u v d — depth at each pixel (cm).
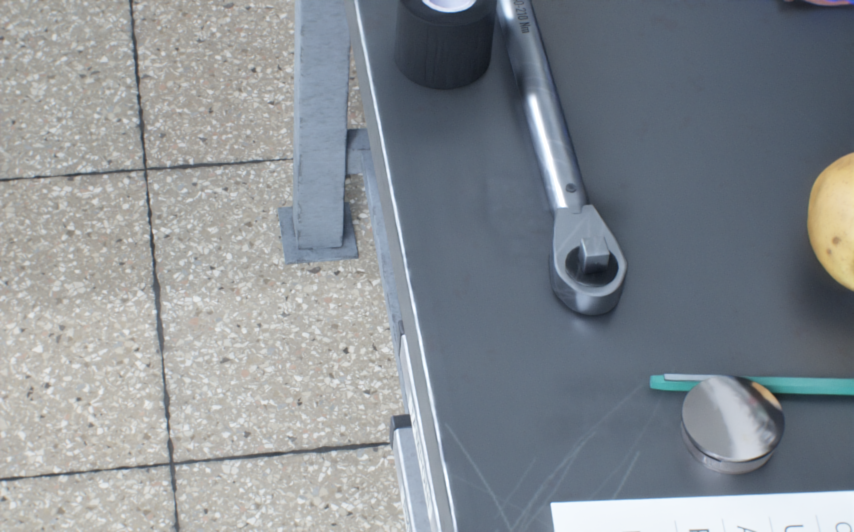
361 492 203.0
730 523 98.2
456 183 111.4
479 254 108.2
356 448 206.3
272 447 205.8
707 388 101.2
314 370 212.3
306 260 221.1
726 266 108.7
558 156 110.1
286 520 200.3
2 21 242.4
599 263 104.5
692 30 120.3
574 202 108.2
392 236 111.1
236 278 219.5
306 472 204.1
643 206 111.1
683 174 112.8
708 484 99.7
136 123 233.2
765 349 105.3
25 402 207.5
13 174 227.1
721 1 122.1
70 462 203.1
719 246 109.6
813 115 116.4
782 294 107.7
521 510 98.1
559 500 98.6
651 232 110.0
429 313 105.5
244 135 233.0
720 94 117.0
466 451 100.1
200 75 238.7
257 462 204.5
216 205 226.0
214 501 201.2
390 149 112.7
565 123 112.2
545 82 113.6
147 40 241.9
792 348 105.4
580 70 117.6
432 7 112.9
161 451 204.6
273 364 212.4
